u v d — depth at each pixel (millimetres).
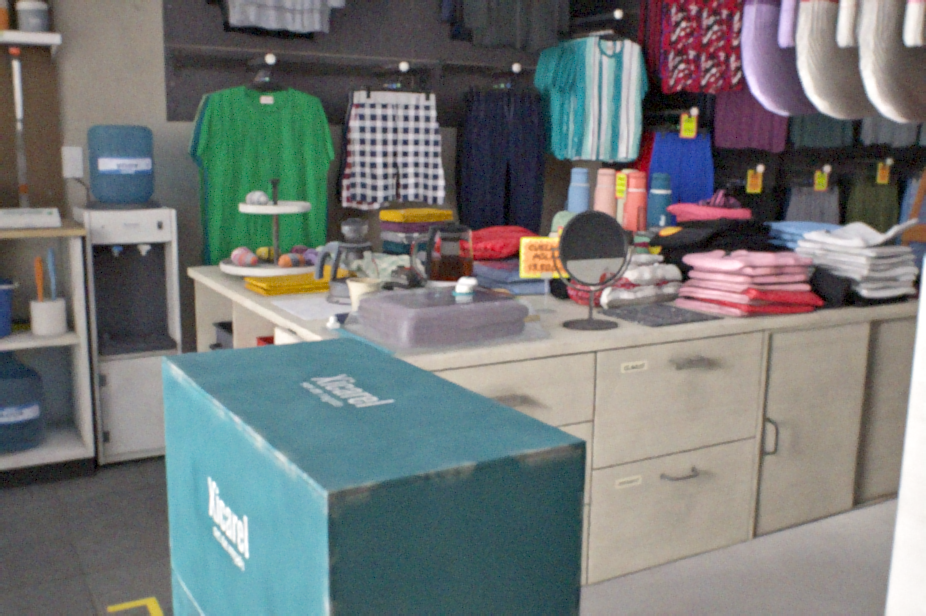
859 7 389
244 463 407
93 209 3277
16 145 3204
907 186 5583
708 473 2516
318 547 338
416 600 355
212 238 3509
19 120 3130
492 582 374
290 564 366
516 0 3833
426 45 4094
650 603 627
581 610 616
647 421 2371
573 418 2247
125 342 3389
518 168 4163
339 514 331
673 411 2411
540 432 398
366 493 335
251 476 400
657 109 4762
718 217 3279
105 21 3431
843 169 5602
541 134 4186
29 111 3344
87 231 3211
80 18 3387
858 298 2737
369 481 338
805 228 3127
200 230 3593
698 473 2444
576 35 4345
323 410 425
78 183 3479
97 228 3225
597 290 2382
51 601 2409
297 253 3262
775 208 5113
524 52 4349
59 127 3403
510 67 4029
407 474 345
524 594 384
